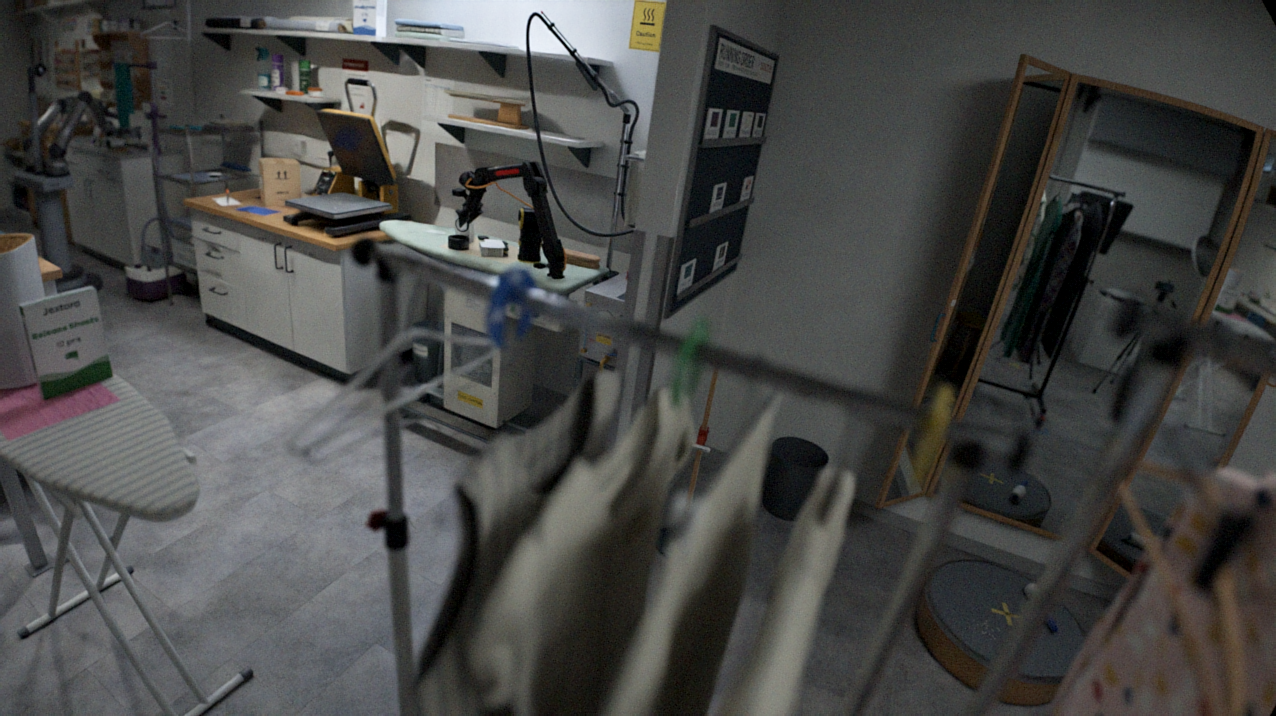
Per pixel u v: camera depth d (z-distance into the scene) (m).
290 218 3.056
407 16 3.072
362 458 2.750
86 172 4.133
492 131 2.807
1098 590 2.494
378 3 2.959
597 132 2.840
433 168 3.306
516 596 0.561
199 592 1.933
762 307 2.769
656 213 1.888
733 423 3.019
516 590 0.559
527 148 3.023
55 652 1.597
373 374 3.468
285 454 2.689
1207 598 0.566
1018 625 0.579
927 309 2.473
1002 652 0.595
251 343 3.600
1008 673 0.593
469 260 2.609
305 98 3.240
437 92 3.140
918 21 2.157
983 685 0.615
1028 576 2.591
